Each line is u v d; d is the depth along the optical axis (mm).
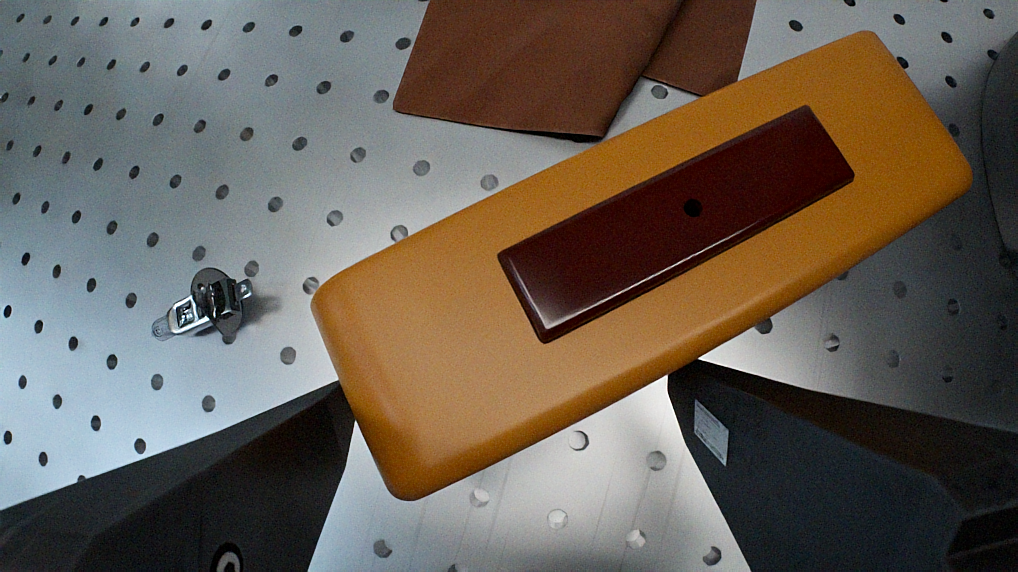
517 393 97
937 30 198
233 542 73
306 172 200
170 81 217
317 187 199
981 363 166
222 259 195
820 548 68
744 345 175
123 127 214
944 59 194
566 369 97
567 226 101
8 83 231
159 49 223
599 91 188
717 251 99
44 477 181
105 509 54
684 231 99
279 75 212
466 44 206
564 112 190
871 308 174
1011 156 163
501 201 105
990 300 171
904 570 51
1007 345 167
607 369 97
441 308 101
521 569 165
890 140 103
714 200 100
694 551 162
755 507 86
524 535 167
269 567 82
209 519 68
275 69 213
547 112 192
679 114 107
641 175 104
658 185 101
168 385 186
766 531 82
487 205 105
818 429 68
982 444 52
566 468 171
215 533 69
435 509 171
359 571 168
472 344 99
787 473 76
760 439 83
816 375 171
